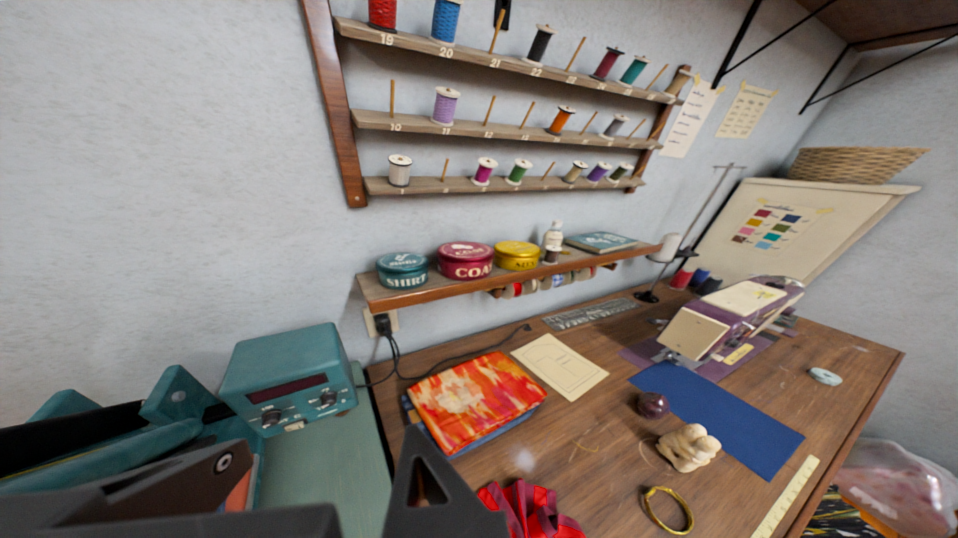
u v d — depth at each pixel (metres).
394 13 0.280
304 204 0.391
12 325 0.325
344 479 0.386
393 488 0.077
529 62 0.375
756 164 0.975
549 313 0.875
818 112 0.956
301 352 0.352
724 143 0.798
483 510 0.070
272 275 0.429
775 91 0.757
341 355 0.365
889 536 0.851
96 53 0.243
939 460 0.939
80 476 0.153
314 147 0.357
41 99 0.244
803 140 1.012
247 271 0.409
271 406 0.331
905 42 0.760
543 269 0.526
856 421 0.543
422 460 0.089
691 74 0.494
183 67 0.270
